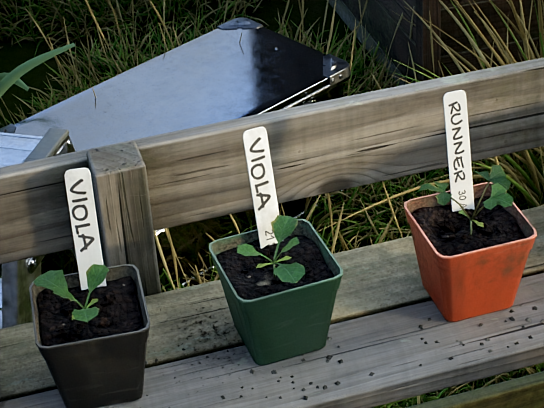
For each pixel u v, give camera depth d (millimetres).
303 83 3236
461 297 1151
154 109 3174
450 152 1169
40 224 1215
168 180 1230
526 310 1178
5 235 1210
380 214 3255
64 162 1192
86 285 1117
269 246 1153
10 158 2241
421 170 1308
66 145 2274
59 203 1209
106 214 1175
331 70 3276
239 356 1150
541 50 3440
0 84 3162
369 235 3268
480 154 1319
